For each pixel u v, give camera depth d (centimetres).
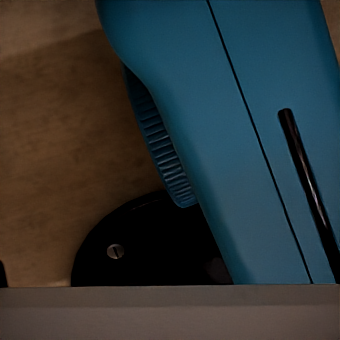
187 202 25.4
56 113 32.2
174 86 18.1
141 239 34.8
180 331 5.5
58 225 34.9
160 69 17.9
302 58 18.0
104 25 17.7
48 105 32.0
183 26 17.4
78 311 5.8
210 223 20.4
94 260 35.3
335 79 18.5
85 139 32.9
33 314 5.8
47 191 34.0
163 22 17.3
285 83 18.3
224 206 19.8
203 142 18.9
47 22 30.3
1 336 5.5
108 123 32.7
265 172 19.4
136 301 5.9
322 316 5.6
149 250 35.1
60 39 30.7
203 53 17.8
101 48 31.0
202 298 6.0
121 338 5.4
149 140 23.7
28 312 5.8
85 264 35.3
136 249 35.0
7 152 32.9
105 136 32.9
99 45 31.0
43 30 30.5
